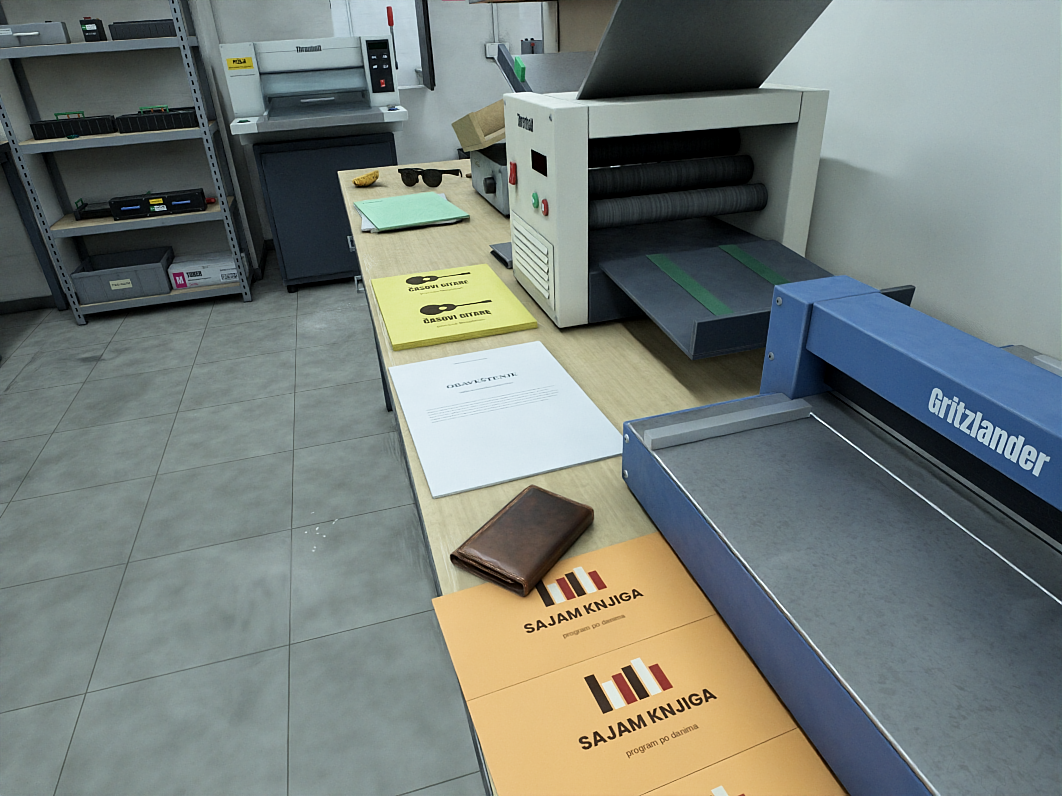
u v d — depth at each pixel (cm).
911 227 90.9
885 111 91.5
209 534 196.5
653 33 78.9
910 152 88.8
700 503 49.4
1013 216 76.5
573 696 44.0
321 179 353.8
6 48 288.1
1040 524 43.1
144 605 172.2
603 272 93.5
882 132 92.7
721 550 46.6
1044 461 39.7
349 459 228.6
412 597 171.7
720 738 41.0
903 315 54.6
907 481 50.7
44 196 350.6
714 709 42.8
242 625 165.3
